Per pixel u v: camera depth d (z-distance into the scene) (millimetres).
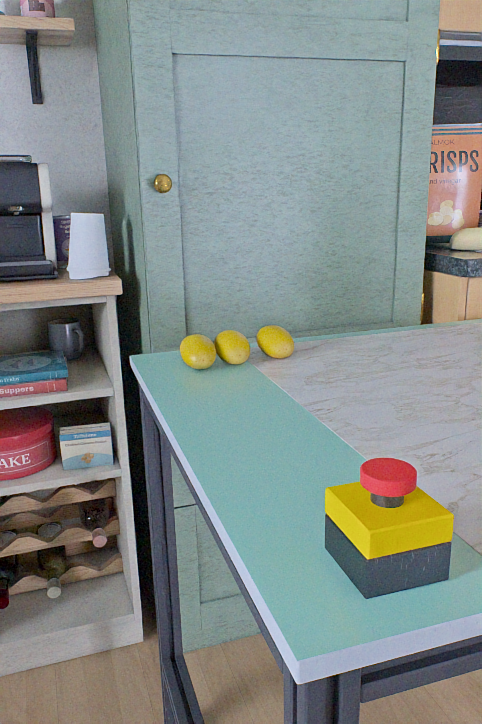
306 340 1114
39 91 1502
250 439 700
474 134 1526
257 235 1245
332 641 394
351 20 1182
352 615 416
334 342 1092
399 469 446
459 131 1526
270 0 1134
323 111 1220
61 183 1578
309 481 600
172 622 1164
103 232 1246
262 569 467
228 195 1206
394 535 422
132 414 1648
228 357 958
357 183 1283
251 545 498
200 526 1375
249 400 822
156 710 1329
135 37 1074
